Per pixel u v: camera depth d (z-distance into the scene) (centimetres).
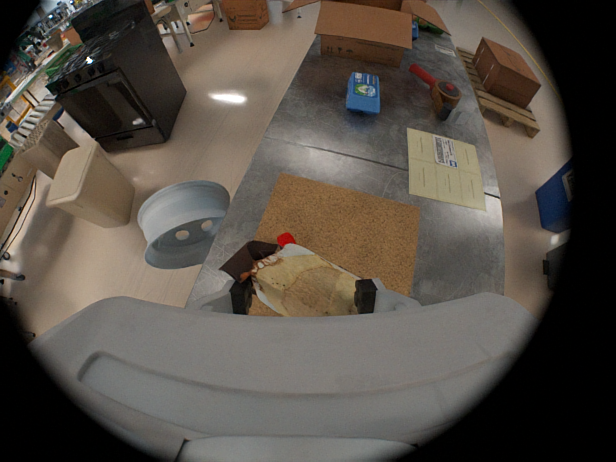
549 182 98.9
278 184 54.7
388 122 61.1
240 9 250.2
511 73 126.0
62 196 98.9
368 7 58.8
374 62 76.6
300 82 74.0
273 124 65.1
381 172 53.3
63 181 104.9
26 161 123.6
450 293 36.9
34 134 111.1
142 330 6.8
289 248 17.7
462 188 47.9
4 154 105.3
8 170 108.3
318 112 65.7
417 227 45.0
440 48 82.1
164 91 169.8
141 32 130.0
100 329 6.3
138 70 133.3
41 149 110.6
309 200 51.6
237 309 11.9
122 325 6.9
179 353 6.0
